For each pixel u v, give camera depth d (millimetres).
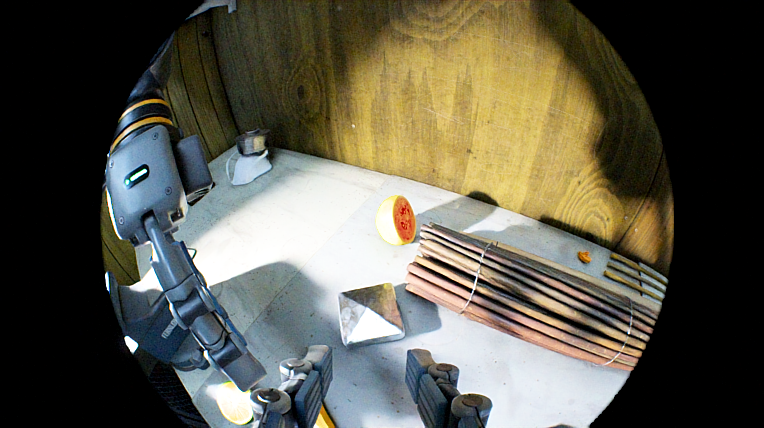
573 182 300
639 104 143
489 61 261
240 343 100
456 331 264
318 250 377
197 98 552
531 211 383
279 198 487
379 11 276
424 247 262
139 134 65
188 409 323
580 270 297
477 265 224
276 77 484
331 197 474
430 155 429
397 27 286
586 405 146
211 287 327
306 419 60
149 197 72
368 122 451
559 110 248
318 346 114
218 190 545
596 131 228
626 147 203
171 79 418
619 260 282
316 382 79
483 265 225
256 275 345
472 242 252
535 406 176
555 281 196
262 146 532
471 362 233
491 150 356
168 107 90
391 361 244
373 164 524
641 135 170
